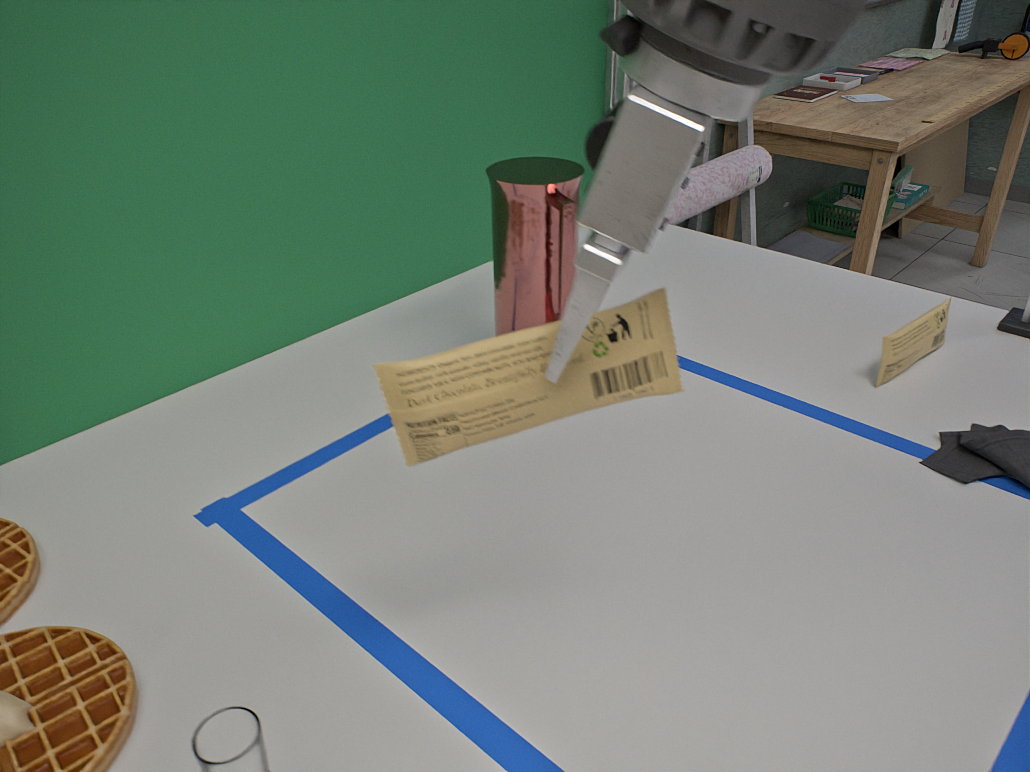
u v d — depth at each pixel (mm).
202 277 935
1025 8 3899
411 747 553
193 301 937
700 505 765
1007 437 792
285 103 939
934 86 2768
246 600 672
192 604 670
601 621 645
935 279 3415
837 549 711
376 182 1072
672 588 674
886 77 2919
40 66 749
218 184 912
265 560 712
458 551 717
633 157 335
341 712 578
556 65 1250
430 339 1064
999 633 628
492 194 839
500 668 608
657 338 441
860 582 677
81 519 765
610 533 734
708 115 336
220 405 934
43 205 789
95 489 804
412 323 1105
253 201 950
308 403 934
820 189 3285
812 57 314
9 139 750
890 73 2977
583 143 1360
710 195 2084
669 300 1152
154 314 908
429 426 439
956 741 550
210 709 582
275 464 834
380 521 754
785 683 592
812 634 630
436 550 719
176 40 828
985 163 4260
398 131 1071
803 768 535
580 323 391
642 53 335
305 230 1016
